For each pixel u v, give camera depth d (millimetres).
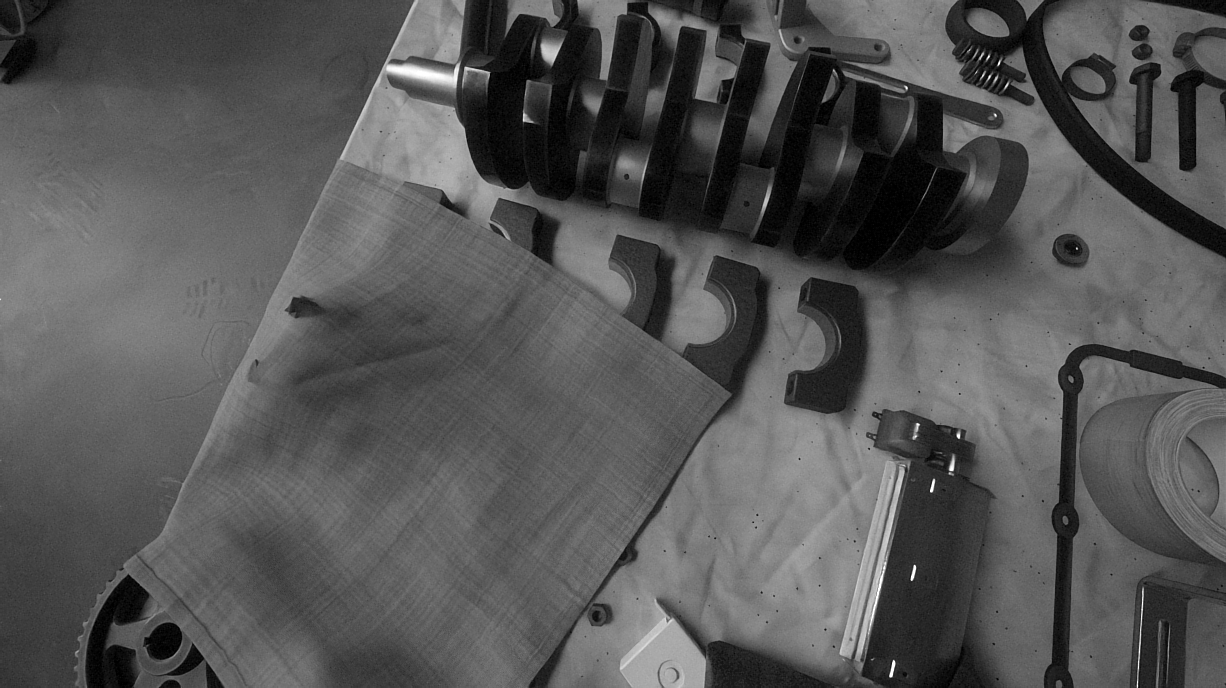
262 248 1273
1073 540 331
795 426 356
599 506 341
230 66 1439
